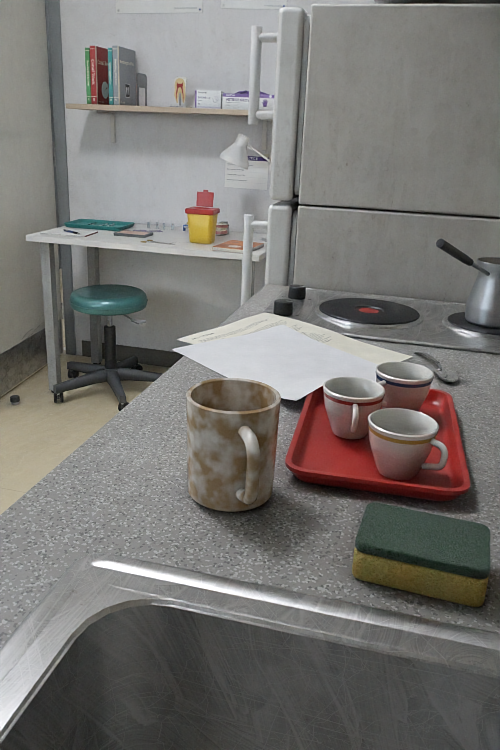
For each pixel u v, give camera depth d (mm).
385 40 1252
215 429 550
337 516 581
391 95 1279
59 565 501
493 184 1283
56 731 415
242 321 1139
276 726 467
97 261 3425
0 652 412
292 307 1182
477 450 715
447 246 1004
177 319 3516
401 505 602
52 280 3026
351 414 698
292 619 452
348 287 1418
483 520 584
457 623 459
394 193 1334
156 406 792
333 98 1308
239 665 462
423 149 1295
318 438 722
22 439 2727
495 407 832
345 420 704
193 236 2883
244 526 560
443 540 496
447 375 930
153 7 3050
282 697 459
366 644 435
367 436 732
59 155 3386
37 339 3412
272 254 1438
